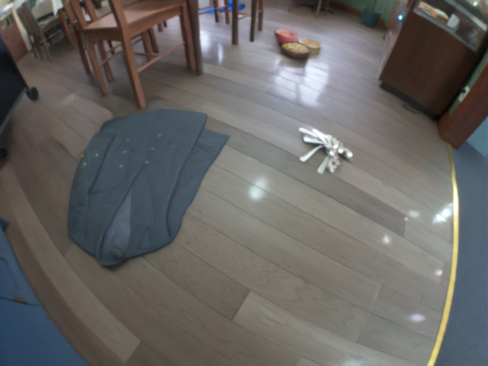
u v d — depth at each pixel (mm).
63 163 827
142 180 776
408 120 1092
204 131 924
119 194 739
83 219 682
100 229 659
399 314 550
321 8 2348
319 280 626
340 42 1664
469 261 626
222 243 683
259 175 824
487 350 359
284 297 599
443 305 543
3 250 450
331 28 1899
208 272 633
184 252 662
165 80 1161
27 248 599
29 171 796
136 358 471
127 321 529
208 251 667
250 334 539
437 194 813
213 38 1518
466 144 1057
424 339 485
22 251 588
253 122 976
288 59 1347
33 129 964
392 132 1012
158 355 486
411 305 562
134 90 921
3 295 296
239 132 938
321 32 1769
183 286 606
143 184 765
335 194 793
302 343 524
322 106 1072
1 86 729
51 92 1181
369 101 1146
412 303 566
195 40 988
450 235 700
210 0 2168
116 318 530
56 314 495
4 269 391
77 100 1090
